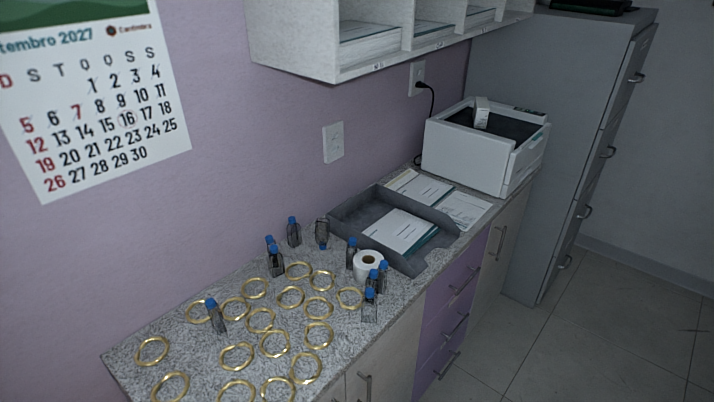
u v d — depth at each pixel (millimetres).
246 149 1034
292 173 1197
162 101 818
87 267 830
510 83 1695
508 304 2163
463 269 1419
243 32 906
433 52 1551
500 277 1970
